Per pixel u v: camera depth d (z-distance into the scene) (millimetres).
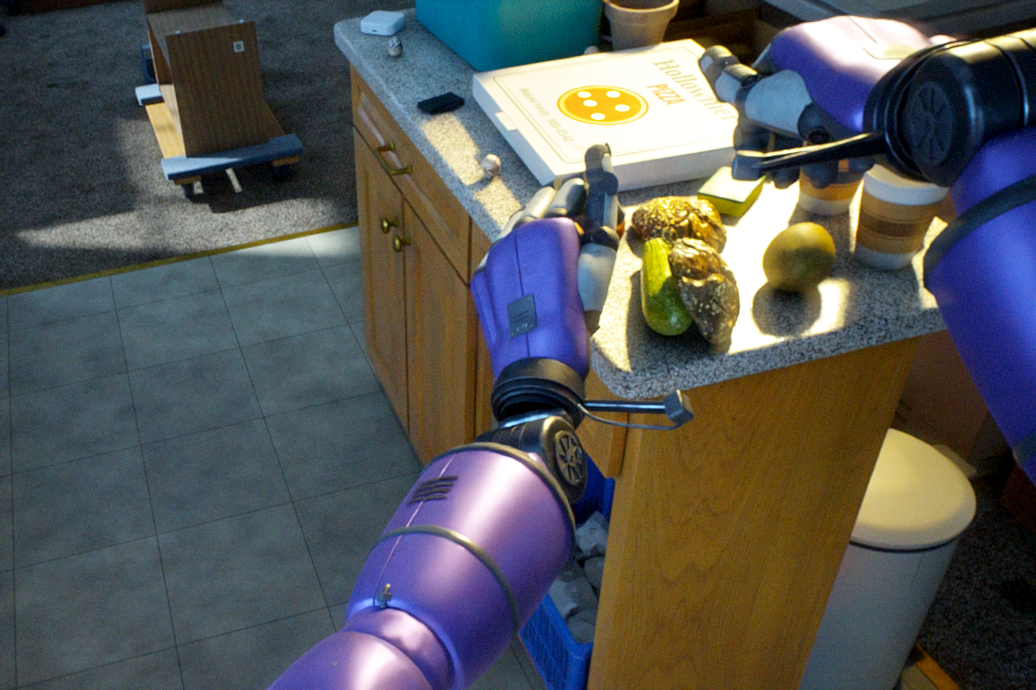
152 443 2458
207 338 2783
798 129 805
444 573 746
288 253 3098
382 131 1900
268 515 2237
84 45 4666
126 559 2171
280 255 3093
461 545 765
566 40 1742
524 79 1609
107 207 3439
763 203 1341
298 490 2290
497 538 781
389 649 690
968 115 597
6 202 3524
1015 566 1981
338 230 3182
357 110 2050
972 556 2007
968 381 2061
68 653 1992
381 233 2070
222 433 2466
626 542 1282
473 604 742
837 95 750
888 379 1219
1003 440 2101
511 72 1635
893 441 1625
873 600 1576
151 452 2433
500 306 1055
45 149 3828
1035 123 592
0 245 3282
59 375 2705
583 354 992
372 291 2283
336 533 2179
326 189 3409
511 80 1611
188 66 3176
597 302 1014
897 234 1167
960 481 1562
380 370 2349
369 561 793
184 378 2650
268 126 3557
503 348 1035
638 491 1229
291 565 2119
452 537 769
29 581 2146
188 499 2297
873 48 776
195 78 3203
